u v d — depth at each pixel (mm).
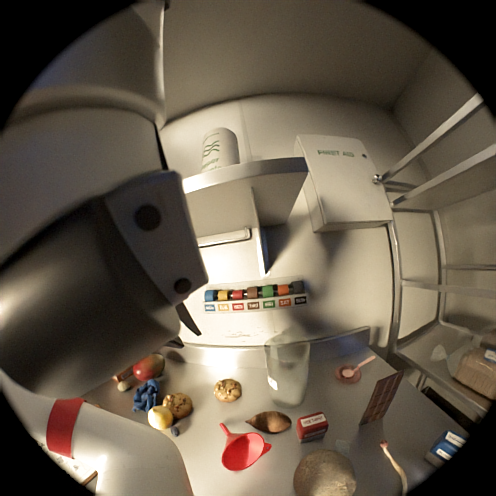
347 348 391
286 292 409
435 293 342
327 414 180
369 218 320
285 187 223
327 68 270
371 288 417
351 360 346
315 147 348
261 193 240
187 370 416
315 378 322
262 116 505
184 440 131
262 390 315
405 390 129
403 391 130
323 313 441
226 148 298
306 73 337
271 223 447
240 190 221
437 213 292
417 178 375
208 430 172
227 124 527
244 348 449
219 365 452
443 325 243
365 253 427
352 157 330
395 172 263
